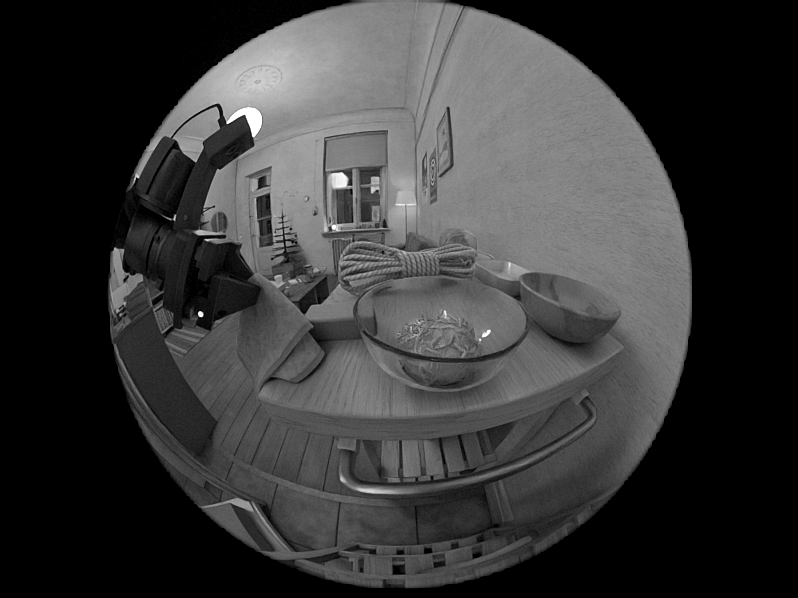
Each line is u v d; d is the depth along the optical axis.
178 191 0.054
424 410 0.118
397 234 3.552
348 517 0.354
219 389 0.847
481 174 0.707
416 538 0.264
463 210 1.009
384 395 0.132
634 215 0.104
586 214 0.231
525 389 0.122
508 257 0.595
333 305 0.218
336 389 0.134
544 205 0.367
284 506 0.312
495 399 0.119
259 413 0.800
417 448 0.399
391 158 2.997
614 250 0.174
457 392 0.131
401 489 0.100
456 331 0.147
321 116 2.350
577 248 0.279
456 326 0.154
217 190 2.280
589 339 0.129
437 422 0.118
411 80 1.520
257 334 0.145
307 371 0.142
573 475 0.134
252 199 3.199
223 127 0.052
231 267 0.123
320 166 2.966
